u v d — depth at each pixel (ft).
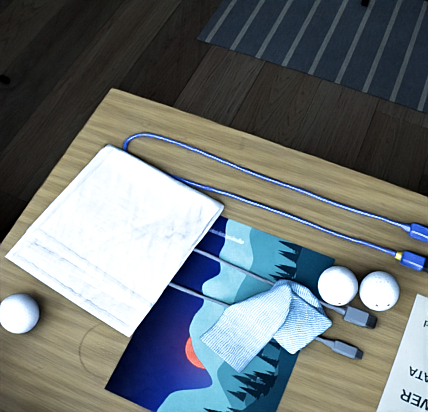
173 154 2.445
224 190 2.352
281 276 2.152
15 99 5.910
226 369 1.969
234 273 2.158
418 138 5.656
